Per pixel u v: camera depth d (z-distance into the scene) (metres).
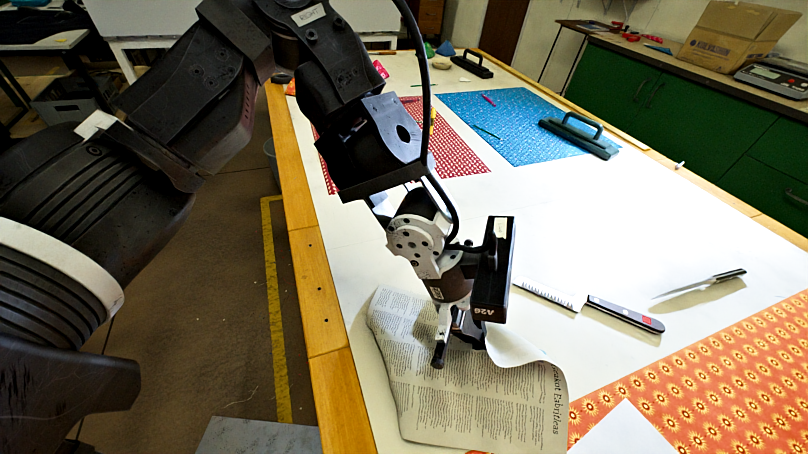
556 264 0.591
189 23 1.596
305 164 0.765
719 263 0.627
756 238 0.693
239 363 1.268
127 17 1.493
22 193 0.177
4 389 0.141
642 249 0.639
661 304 0.542
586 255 0.614
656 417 0.409
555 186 0.780
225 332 1.357
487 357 0.395
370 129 0.262
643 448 0.381
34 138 0.182
